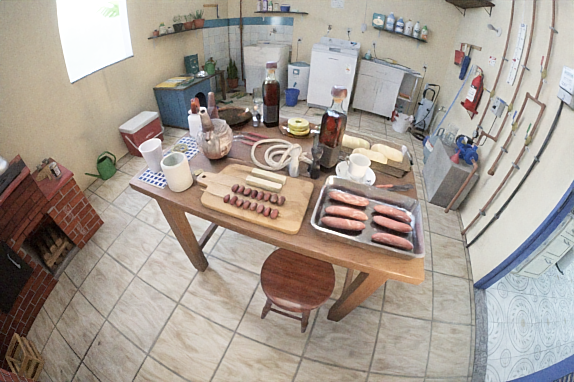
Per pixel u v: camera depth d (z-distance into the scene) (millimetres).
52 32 745
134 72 1861
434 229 1527
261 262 1332
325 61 2483
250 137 917
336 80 2611
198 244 1121
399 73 2399
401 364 840
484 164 1365
